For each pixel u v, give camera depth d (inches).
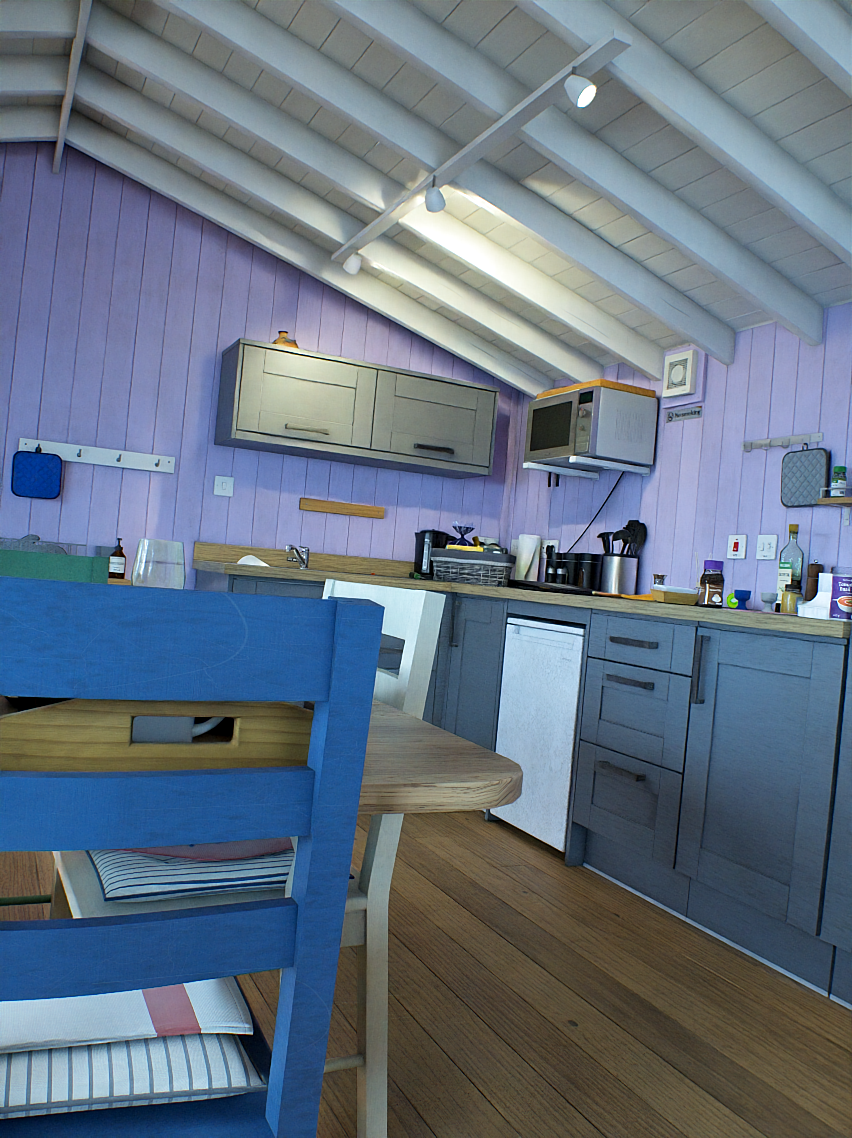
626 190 101.61
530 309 147.39
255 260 159.47
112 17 106.14
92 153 135.39
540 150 97.79
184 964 26.06
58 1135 27.23
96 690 23.44
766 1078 67.78
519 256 131.79
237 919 26.87
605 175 100.27
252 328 159.74
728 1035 74.44
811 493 114.69
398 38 88.76
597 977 84.23
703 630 98.90
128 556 151.97
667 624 104.24
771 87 83.36
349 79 103.18
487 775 32.47
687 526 136.61
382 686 55.50
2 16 100.84
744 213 103.40
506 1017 74.91
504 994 79.20
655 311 123.79
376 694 56.42
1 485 142.97
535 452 151.85
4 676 22.60
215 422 157.53
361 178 121.01
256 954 27.24
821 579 88.41
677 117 85.19
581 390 141.16
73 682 23.20
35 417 144.70
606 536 144.42
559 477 166.22
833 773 82.30
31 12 102.18
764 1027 76.36
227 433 148.79
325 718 26.97
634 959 89.15
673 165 99.65
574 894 107.17
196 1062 30.00
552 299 134.99
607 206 111.84
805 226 94.14
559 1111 61.55
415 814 137.32
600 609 116.13
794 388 119.74
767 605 106.72
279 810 26.87
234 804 26.12
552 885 109.84
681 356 137.72
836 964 82.75
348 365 154.78
